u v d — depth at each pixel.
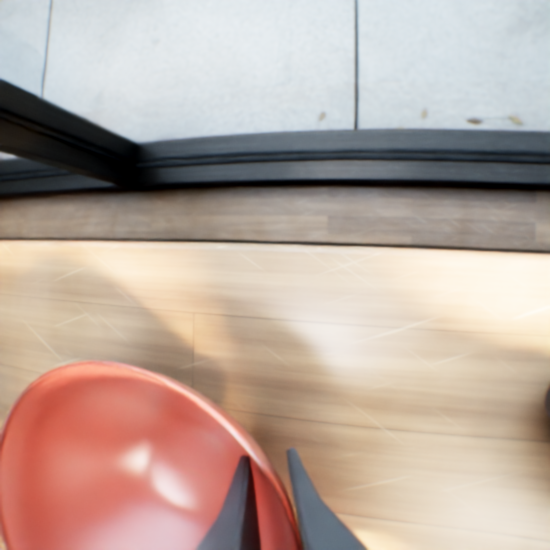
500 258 0.141
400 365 0.152
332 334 0.159
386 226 0.865
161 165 0.962
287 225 0.927
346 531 0.087
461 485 0.146
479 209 0.809
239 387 0.171
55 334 0.199
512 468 0.140
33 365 0.205
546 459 0.137
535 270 0.137
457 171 0.782
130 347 0.186
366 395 0.156
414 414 0.151
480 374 0.144
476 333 0.144
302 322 0.163
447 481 0.147
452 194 0.824
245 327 0.169
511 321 0.140
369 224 0.875
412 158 0.801
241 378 0.170
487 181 0.766
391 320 0.153
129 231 1.045
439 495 0.148
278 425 0.166
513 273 0.139
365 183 0.880
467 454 0.145
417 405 0.150
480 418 0.144
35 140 0.674
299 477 0.111
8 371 0.211
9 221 1.176
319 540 0.086
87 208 1.084
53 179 1.069
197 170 0.941
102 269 0.189
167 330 0.180
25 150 0.654
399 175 0.815
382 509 0.155
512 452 0.140
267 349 0.167
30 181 1.095
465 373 0.145
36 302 0.202
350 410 0.158
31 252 0.202
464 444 0.145
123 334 0.187
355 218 0.884
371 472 0.156
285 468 0.166
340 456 0.159
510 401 0.140
